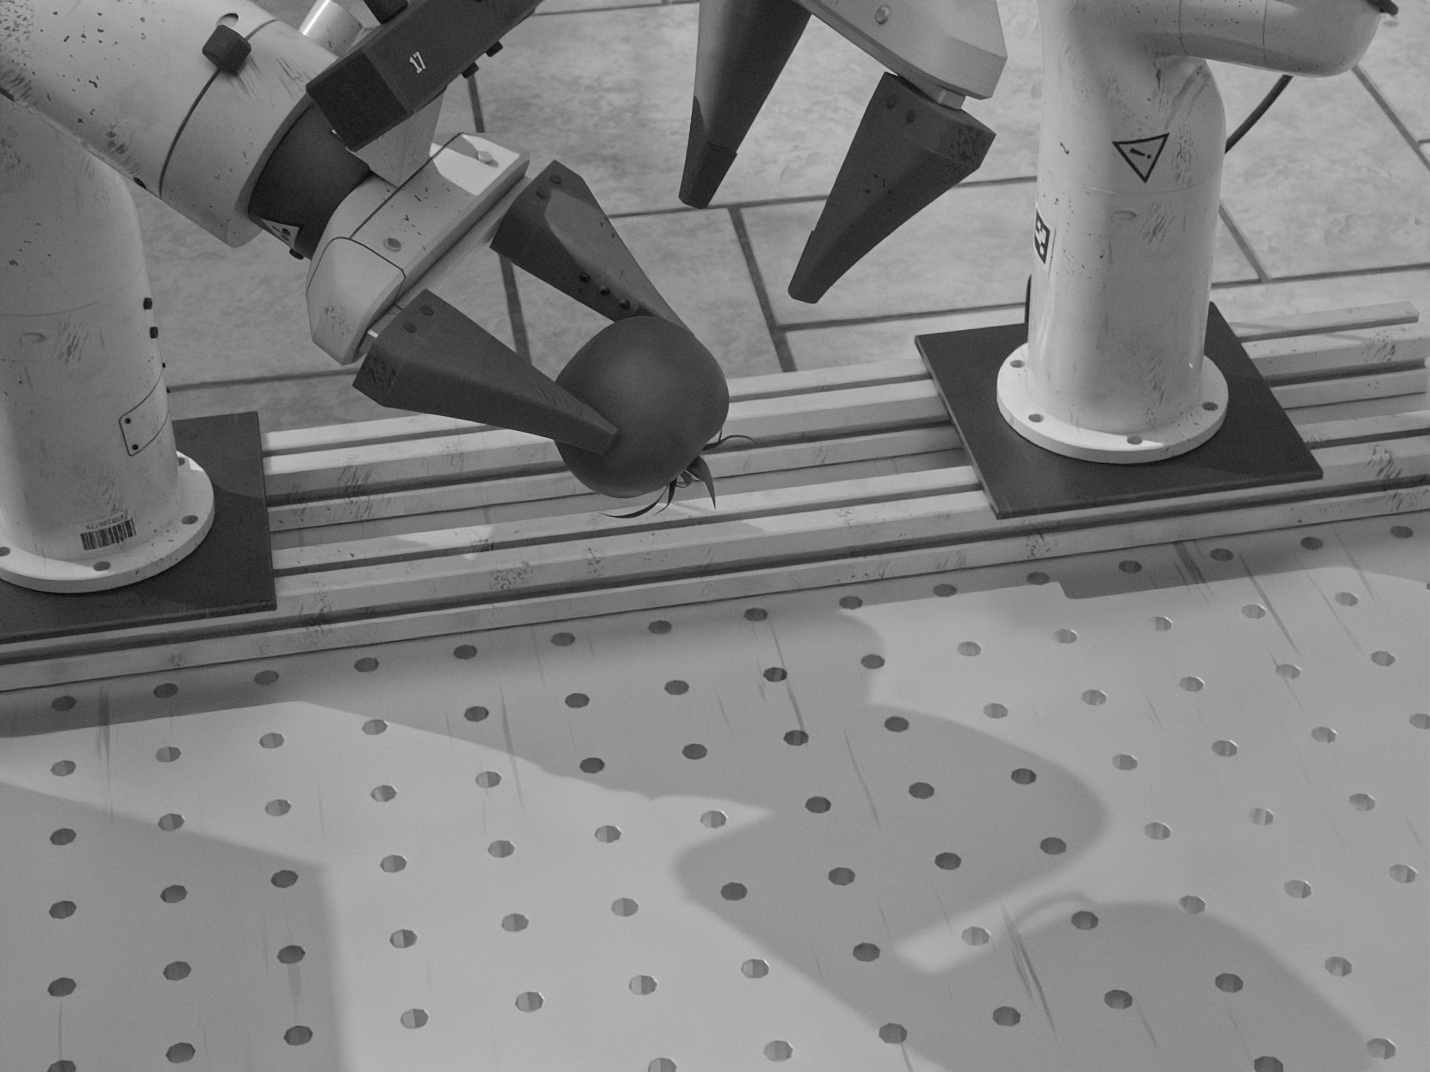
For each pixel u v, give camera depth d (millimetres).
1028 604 1447
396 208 929
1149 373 1455
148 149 929
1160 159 1380
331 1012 1217
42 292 1307
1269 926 1250
